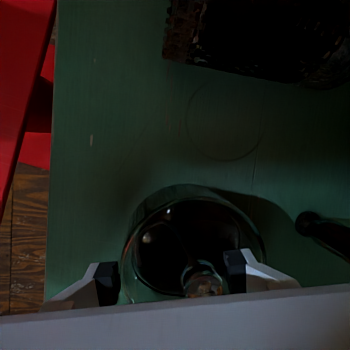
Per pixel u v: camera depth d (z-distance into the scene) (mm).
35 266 1050
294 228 212
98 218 191
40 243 1040
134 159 188
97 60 175
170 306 94
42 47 260
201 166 195
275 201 206
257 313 87
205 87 187
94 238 192
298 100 197
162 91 183
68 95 176
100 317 91
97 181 187
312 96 198
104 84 178
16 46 257
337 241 165
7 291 1051
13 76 260
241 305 91
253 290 129
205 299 96
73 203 187
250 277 129
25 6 253
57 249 190
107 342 81
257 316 86
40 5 254
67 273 194
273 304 90
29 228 1026
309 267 219
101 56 175
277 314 86
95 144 183
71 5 169
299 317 84
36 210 1020
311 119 200
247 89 191
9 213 1009
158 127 187
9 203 1003
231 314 87
